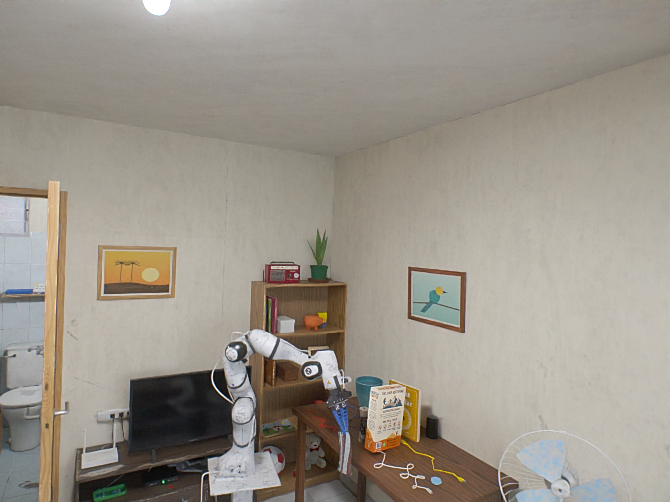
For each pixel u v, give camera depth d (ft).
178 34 4.773
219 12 4.277
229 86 6.339
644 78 4.997
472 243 7.156
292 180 10.645
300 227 10.794
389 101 6.739
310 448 10.559
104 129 8.540
